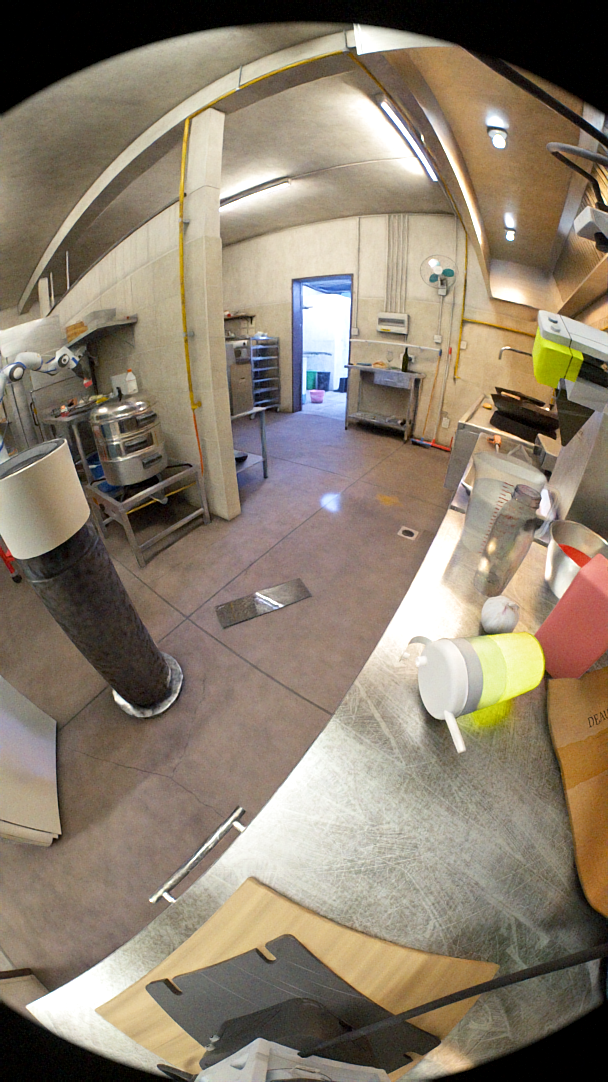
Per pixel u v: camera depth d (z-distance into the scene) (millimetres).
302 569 1635
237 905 114
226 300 3789
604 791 139
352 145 756
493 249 1507
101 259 1237
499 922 81
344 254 2561
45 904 279
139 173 707
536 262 1390
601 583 199
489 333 2339
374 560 1695
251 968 67
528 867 115
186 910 110
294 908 115
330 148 819
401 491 2366
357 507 2147
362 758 221
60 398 1897
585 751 179
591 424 370
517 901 92
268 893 124
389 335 3003
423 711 252
